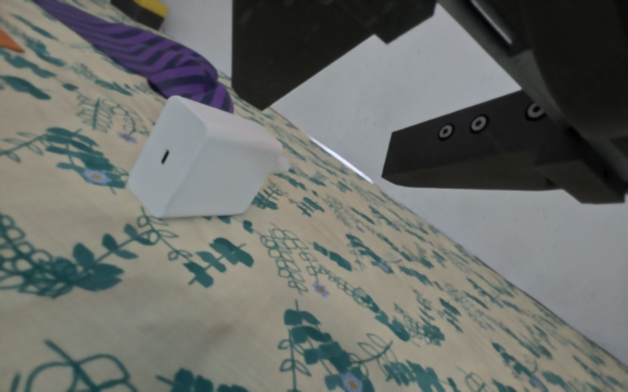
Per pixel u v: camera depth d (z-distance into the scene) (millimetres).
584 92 64
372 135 750
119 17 632
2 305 113
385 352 223
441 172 147
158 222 197
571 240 688
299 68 105
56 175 180
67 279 134
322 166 586
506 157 122
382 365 209
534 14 62
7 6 344
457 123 143
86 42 396
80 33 403
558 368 414
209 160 195
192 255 191
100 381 111
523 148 115
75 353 114
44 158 186
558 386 361
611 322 692
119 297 141
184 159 188
